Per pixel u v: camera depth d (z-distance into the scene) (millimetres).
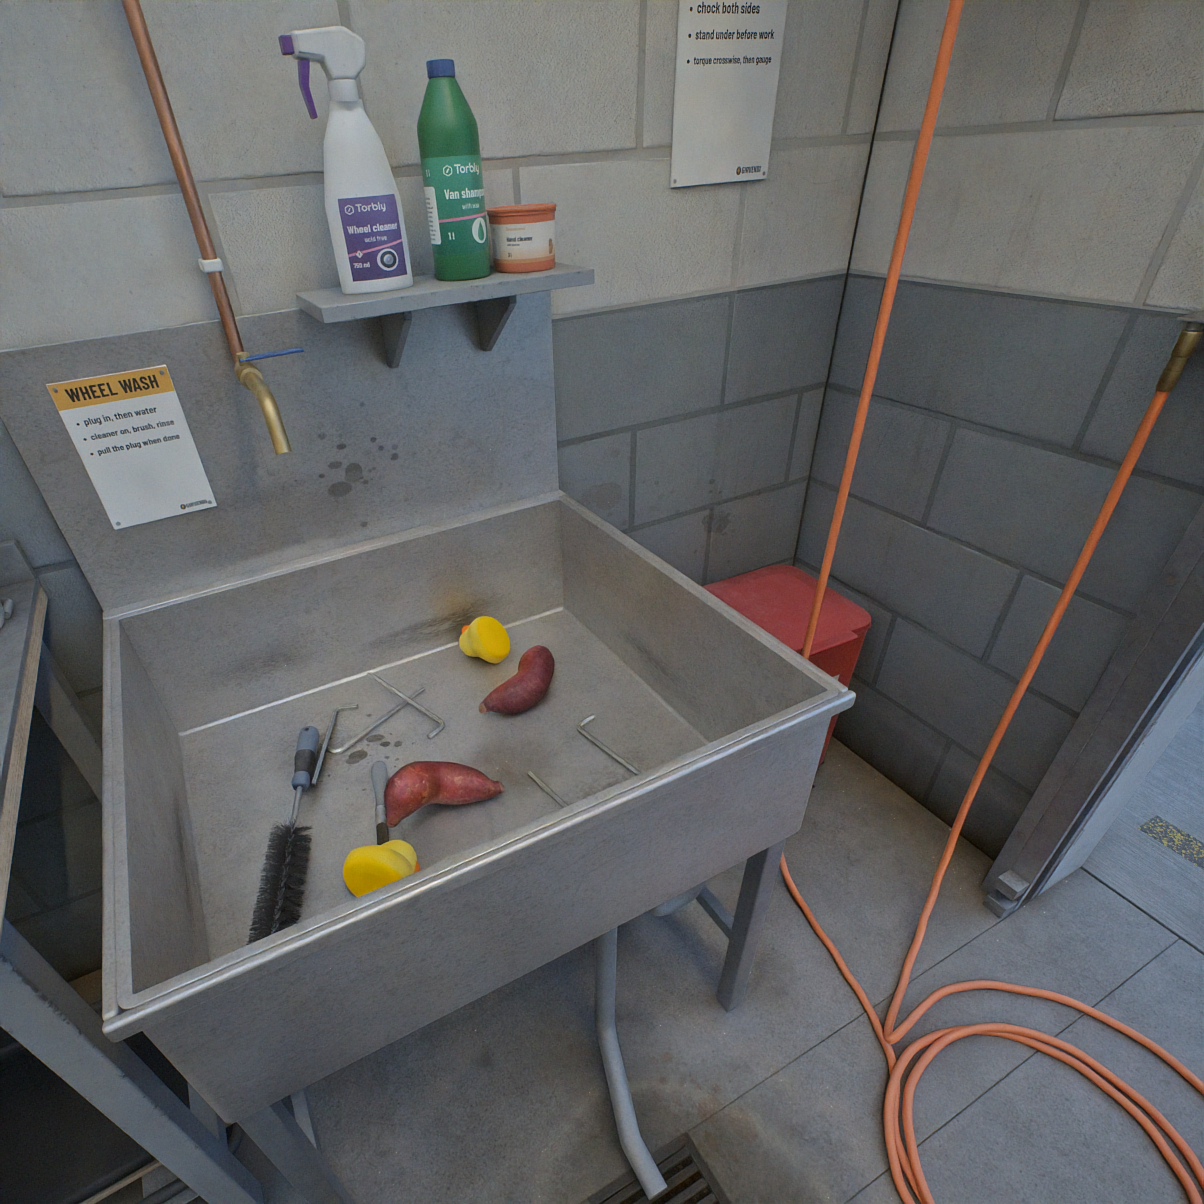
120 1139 1113
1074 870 1517
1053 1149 1114
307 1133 995
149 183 845
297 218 933
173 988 567
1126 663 1095
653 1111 1193
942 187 1190
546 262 987
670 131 1096
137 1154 1095
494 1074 1258
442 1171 1140
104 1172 1078
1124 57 931
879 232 1318
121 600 1076
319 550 1184
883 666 1665
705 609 996
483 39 921
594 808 695
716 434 1474
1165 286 972
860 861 1577
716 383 1403
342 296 909
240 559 1129
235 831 1019
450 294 910
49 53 752
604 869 779
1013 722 1403
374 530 1211
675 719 1160
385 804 970
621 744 1120
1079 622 1223
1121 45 929
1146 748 1229
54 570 1027
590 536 1242
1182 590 1000
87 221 837
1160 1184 1070
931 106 818
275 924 860
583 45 978
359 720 1205
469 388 1153
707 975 1384
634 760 1089
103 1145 1108
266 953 586
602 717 1175
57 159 798
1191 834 1580
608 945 1065
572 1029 1315
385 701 1243
